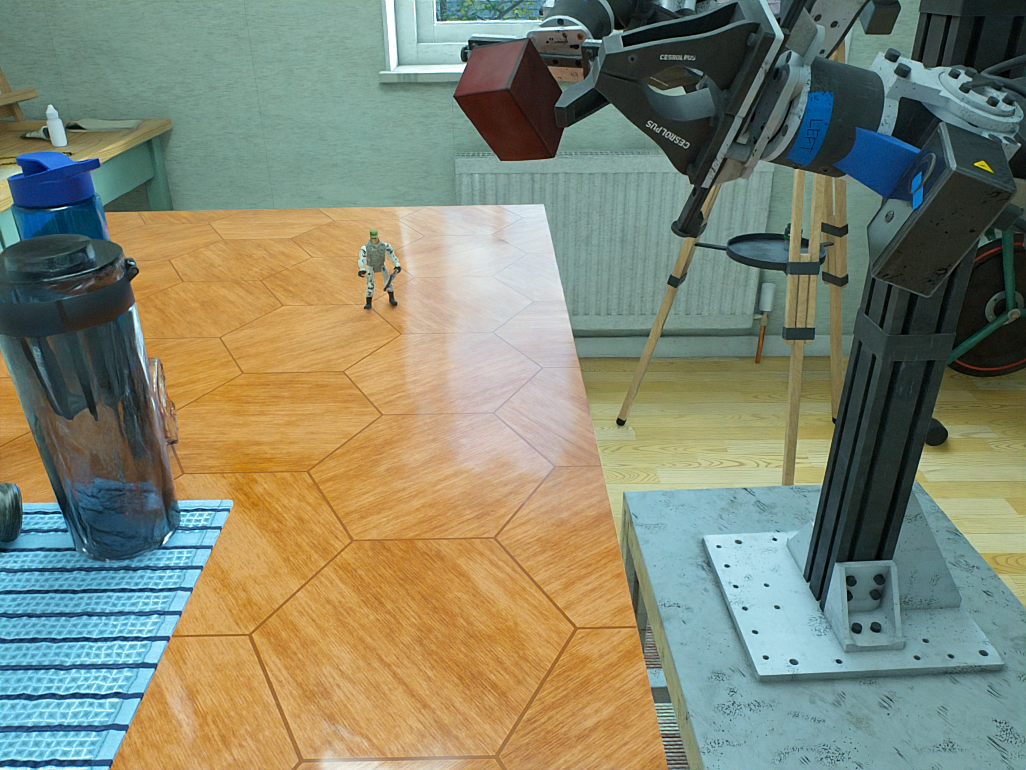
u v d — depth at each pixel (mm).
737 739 735
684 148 429
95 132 2030
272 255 1204
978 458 2013
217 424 763
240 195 2325
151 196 2233
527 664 499
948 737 733
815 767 708
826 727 745
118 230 1329
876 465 774
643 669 494
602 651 507
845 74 405
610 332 2520
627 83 405
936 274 389
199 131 2240
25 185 673
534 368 860
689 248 1841
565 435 739
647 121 419
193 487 671
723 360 2521
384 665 499
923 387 743
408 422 762
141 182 2128
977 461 2001
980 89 423
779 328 2508
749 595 888
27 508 643
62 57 2150
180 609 540
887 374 726
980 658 802
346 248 1229
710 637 847
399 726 459
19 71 2167
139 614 536
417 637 520
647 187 2216
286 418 772
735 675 801
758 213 2252
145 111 2215
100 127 2048
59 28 2116
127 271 527
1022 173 442
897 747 725
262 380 843
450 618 534
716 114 414
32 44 2135
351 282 1098
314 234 1295
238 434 746
